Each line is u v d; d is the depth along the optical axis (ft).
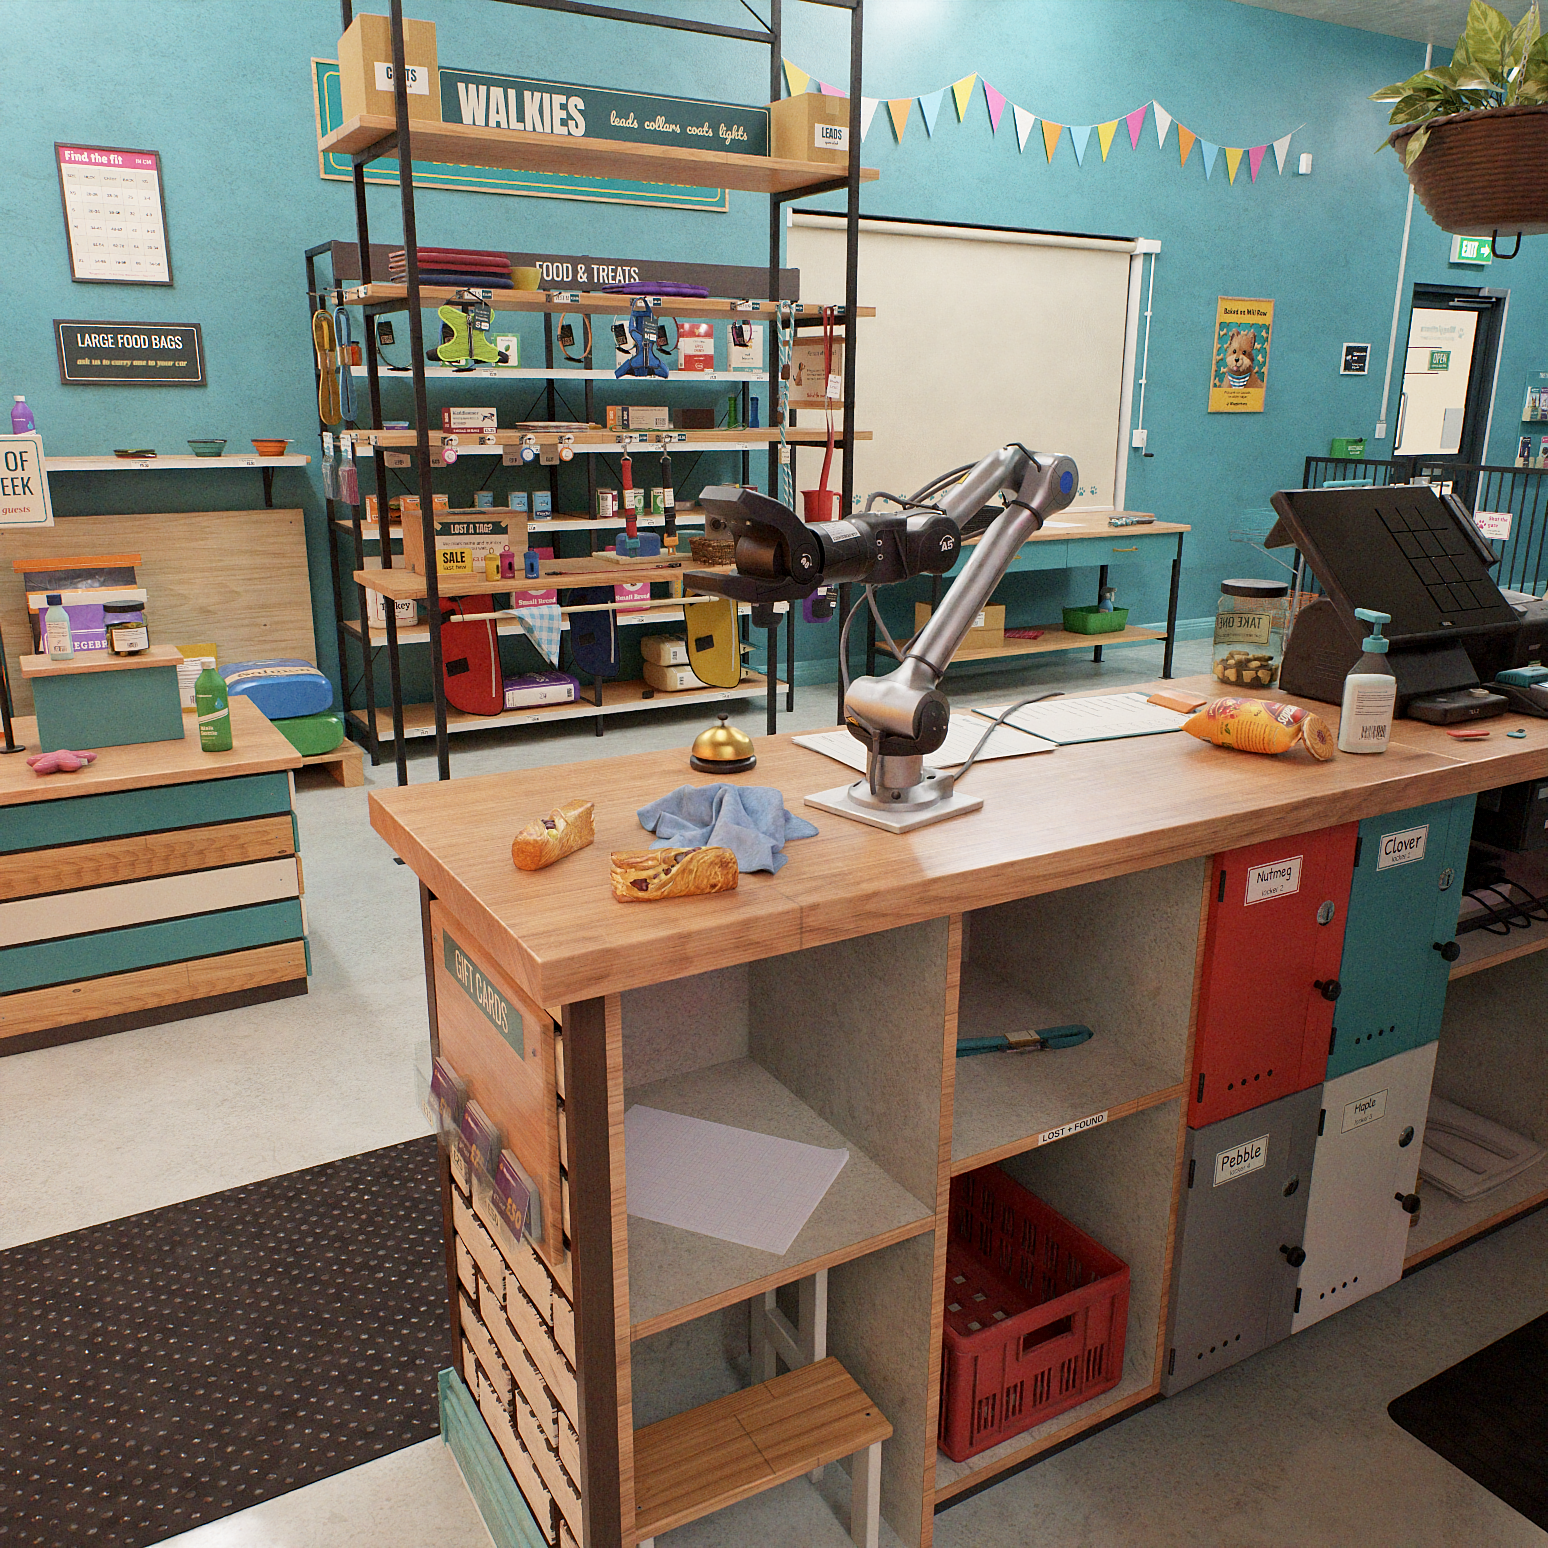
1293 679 6.960
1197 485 25.214
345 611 17.767
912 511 4.858
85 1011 9.674
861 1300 5.574
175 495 16.392
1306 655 6.869
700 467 19.894
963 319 21.865
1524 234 6.929
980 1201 6.660
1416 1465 5.968
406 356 17.379
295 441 16.942
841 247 20.426
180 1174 8.104
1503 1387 6.396
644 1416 6.219
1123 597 24.938
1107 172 22.391
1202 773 5.555
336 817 14.874
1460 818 6.043
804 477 21.028
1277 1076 5.802
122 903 9.624
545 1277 4.628
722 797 4.695
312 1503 5.720
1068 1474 5.904
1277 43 23.597
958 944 4.720
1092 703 6.741
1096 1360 5.836
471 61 16.918
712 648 14.814
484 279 11.501
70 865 9.387
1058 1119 5.280
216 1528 5.591
